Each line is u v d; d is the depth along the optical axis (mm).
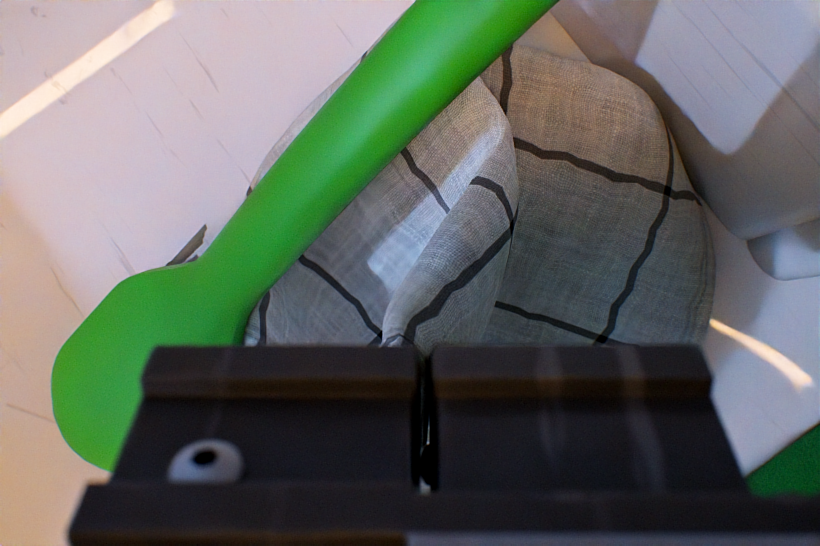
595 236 260
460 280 187
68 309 300
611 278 268
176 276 236
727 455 76
